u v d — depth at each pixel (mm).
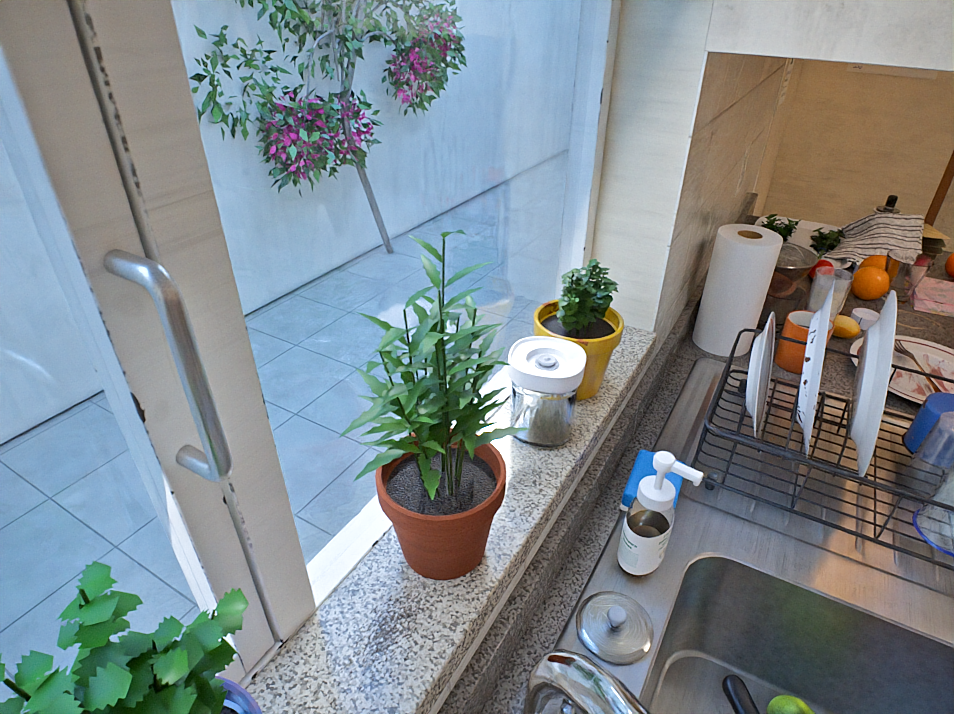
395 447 421
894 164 2236
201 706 285
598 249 871
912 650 642
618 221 834
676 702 749
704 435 854
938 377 860
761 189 2127
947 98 2059
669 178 769
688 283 1083
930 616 645
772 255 1001
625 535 666
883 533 754
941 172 2171
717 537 740
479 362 411
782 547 727
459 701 502
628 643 611
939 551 729
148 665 261
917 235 1427
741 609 741
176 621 277
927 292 1335
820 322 731
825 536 750
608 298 703
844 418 910
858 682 697
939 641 622
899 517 778
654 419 946
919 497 652
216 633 291
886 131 2200
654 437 909
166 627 274
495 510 473
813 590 677
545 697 320
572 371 611
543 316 750
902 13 561
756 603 725
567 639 620
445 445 455
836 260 1509
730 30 642
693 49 683
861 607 656
